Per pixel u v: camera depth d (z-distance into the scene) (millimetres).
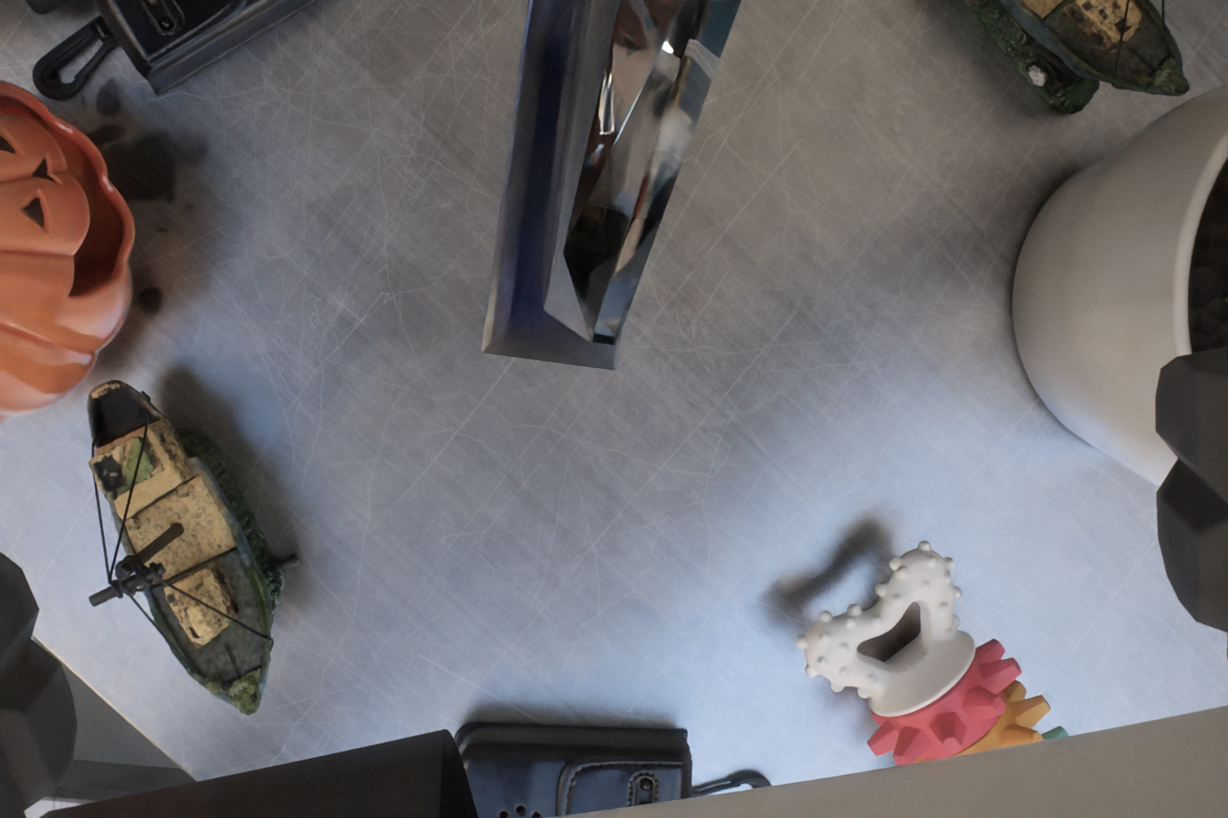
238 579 403
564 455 449
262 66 429
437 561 448
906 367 458
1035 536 468
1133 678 477
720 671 461
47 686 83
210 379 436
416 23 432
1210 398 69
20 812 76
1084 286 373
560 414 448
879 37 447
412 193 437
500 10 434
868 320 455
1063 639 473
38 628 437
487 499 448
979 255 457
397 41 432
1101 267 364
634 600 456
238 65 428
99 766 557
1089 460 468
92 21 416
